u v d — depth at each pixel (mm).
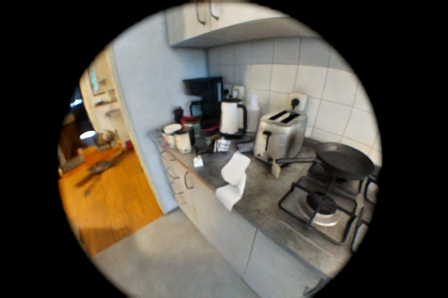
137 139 992
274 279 558
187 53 971
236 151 720
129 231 1314
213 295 893
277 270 510
